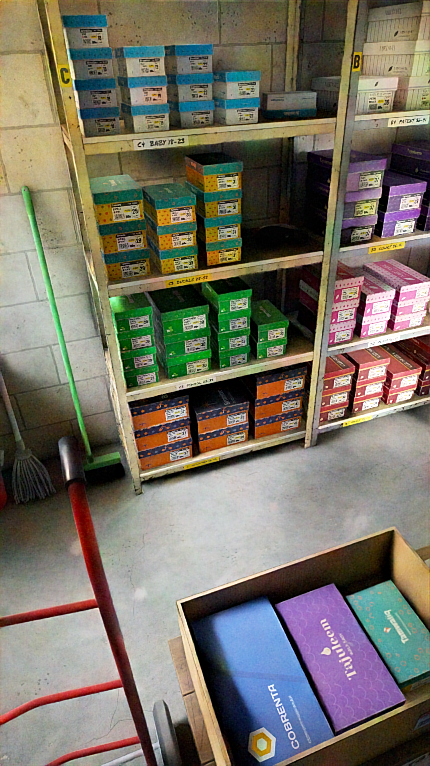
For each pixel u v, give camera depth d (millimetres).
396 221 1917
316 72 1865
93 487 2245
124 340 1783
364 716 981
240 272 1769
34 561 1924
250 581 1151
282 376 2141
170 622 1698
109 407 2370
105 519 2087
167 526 2045
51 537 2018
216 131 1479
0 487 2106
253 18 1698
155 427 2042
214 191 1605
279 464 2330
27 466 2089
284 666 1047
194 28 1655
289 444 2445
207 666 1052
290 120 1548
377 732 917
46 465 2377
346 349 2154
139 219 1569
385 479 2226
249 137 1524
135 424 2000
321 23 1780
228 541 1972
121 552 1945
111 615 796
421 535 1965
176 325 1822
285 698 995
